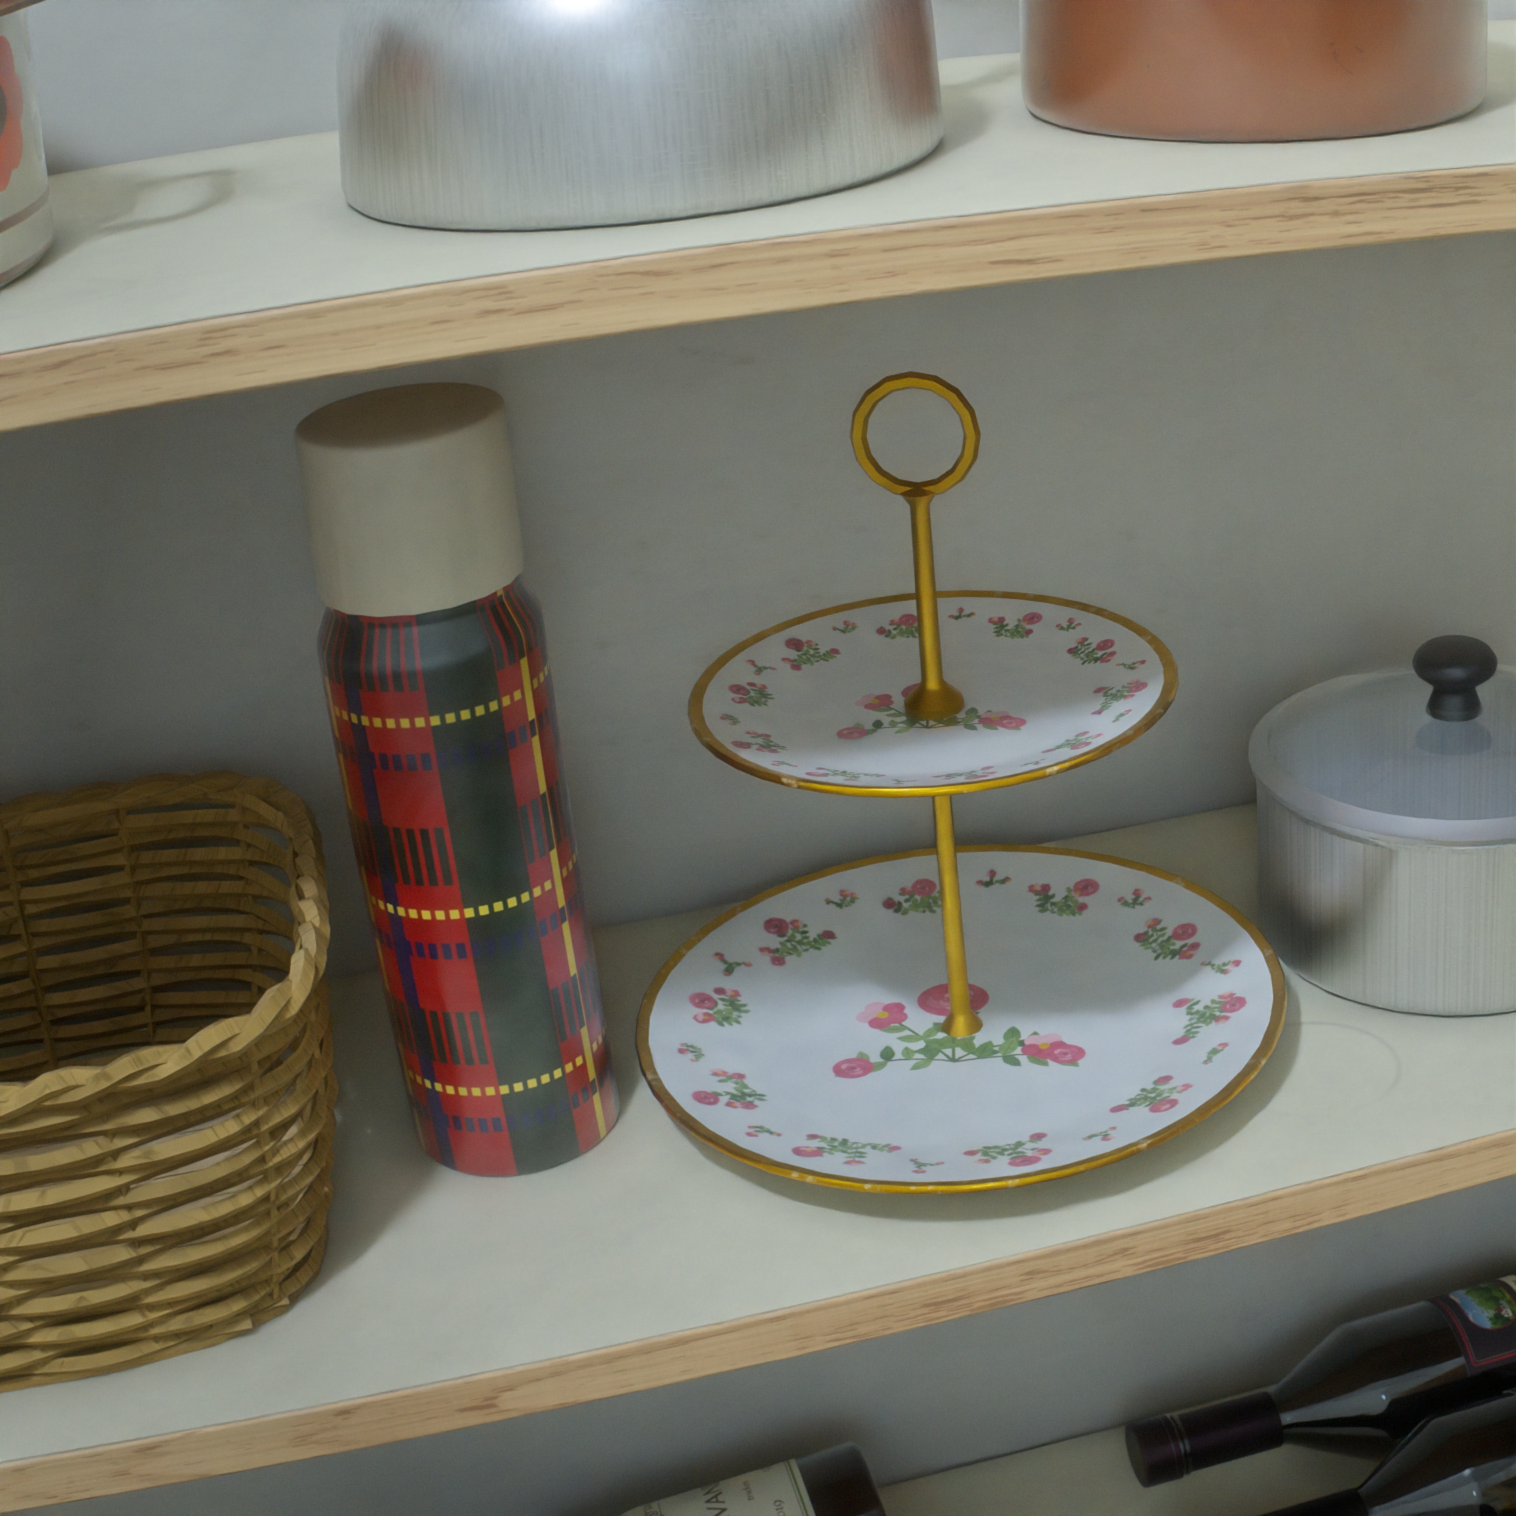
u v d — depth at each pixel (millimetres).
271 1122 694
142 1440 665
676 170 633
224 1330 710
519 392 885
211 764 882
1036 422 984
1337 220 689
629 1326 736
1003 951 949
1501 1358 1166
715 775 981
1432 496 1078
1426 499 1078
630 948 962
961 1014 890
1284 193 679
